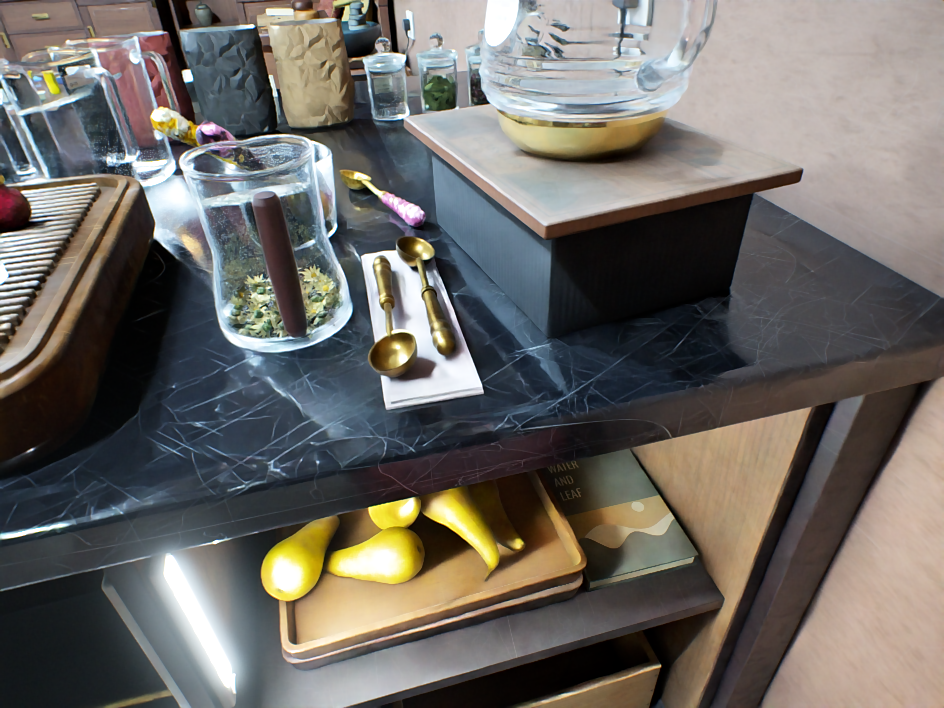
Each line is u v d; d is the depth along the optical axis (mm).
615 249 414
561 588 692
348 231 598
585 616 691
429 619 654
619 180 409
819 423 523
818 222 570
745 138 645
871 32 483
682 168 423
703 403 390
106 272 442
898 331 427
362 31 2282
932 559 517
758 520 613
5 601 1088
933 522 509
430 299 445
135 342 452
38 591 1094
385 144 822
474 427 364
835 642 651
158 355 437
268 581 636
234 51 813
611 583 721
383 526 721
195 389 404
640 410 378
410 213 587
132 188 561
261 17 3269
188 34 798
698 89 706
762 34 595
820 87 540
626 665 951
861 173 515
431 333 418
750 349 416
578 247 401
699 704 816
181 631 471
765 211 599
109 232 482
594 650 993
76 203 539
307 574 642
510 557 720
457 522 692
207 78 826
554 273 405
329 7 3720
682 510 763
